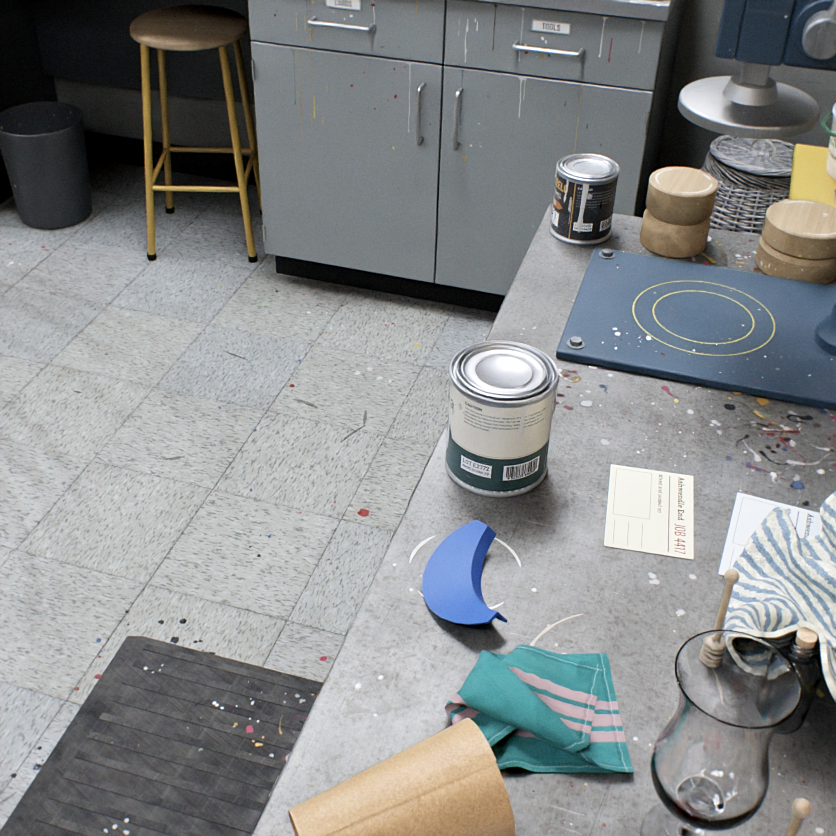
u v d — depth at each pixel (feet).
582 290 4.691
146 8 11.065
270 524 7.769
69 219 11.172
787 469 3.826
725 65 9.794
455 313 10.012
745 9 3.675
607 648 3.179
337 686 3.059
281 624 7.034
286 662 6.790
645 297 4.651
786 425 4.025
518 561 3.453
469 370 3.600
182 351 9.474
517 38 8.280
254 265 10.659
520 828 2.719
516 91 8.519
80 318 9.871
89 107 12.159
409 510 3.636
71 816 5.894
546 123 8.592
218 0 10.773
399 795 2.506
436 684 3.068
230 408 8.838
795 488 3.747
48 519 7.783
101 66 11.617
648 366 4.246
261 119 9.360
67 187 10.966
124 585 7.287
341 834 2.469
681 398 4.149
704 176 4.967
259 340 9.623
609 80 8.245
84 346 9.516
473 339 9.675
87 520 7.780
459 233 9.396
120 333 9.685
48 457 8.325
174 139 12.052
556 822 2.734
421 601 3.315
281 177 9.629
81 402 8.879
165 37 9.506
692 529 3.573
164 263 10.670
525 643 3.190
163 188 10.322
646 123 8.322
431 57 8.575
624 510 3.642
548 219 5.288
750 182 8.704
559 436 3.958
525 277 4.849
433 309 10.061
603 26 8.032
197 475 8.180
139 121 12.060
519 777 2.834
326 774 2.835
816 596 3.212
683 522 3.599
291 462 8.313
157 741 6.278
